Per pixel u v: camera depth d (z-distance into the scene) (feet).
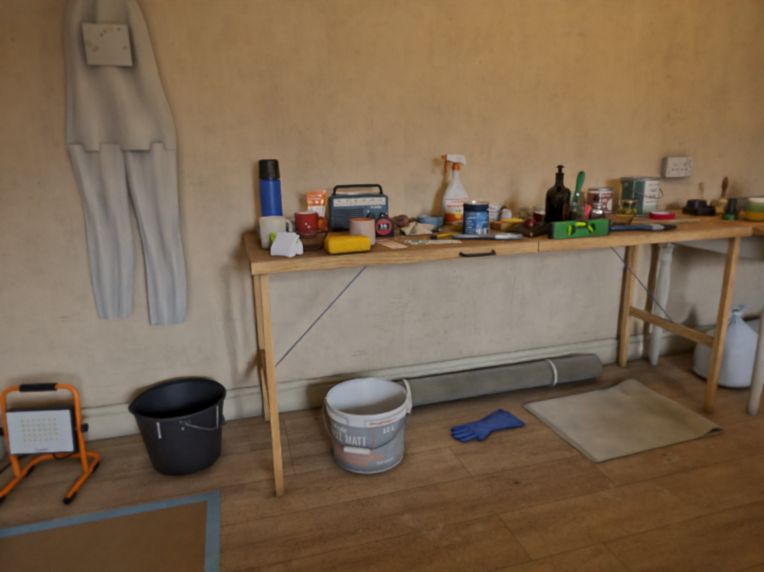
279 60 6.047
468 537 4.705
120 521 4.980
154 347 6.428
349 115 6.415
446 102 6.713
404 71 6.472
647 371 8.090
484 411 6.962
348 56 6.247
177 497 5.325
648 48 7.332
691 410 6.705
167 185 5.839
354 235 5.026
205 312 6.500
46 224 5.784
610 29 7.103
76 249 5.928
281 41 6.005
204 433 5.643
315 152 6.408
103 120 5.488
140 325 6.320
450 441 6.263
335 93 6.308
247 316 6.658
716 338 6.563
